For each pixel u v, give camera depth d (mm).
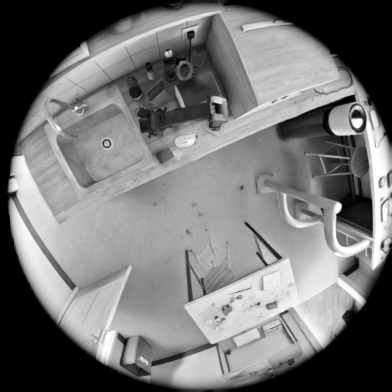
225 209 2140
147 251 2134
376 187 1326
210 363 2363
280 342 2258
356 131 1112
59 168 957
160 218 2053
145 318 2394
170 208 2041
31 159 914
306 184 2216
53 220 1876
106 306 1553
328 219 1161
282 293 1439
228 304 1371
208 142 1046
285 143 2041
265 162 2064
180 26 672
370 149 1224
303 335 2191
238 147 1976
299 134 1682
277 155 2064
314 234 2437
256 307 1436
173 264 2228
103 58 660
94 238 2000
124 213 1979
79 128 998
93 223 1955
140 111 765
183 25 673
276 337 2356
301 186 2212
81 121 930
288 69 688
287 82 702
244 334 2300
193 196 2044
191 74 921
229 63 760
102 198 1038
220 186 2060
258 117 1050
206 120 1014
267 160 2062
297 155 2100
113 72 808
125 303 2284
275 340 2320
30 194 1761
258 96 702
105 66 725
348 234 1522
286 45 660
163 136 1003
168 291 2322
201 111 601
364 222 1759
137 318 2377
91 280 2129
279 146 2040
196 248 2216
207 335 1446
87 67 659
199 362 2436
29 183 1731
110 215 1962
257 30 630
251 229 2001
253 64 667
